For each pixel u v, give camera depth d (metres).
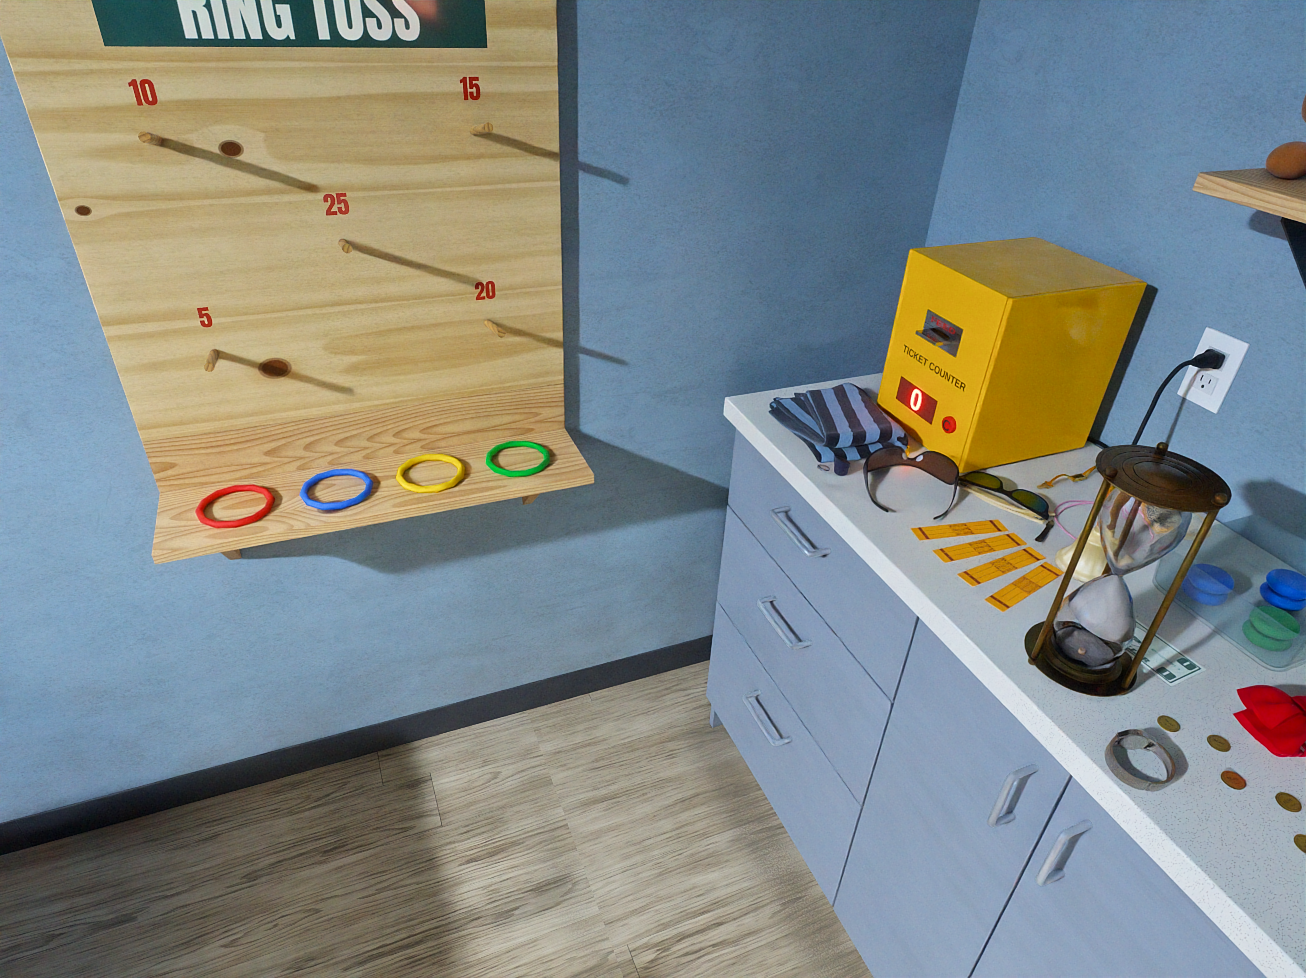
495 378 1.544
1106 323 1.290
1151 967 0.895
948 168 1.688
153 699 1.651
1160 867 0.861
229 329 1.319
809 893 1.715
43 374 1.269
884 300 1.830
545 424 1.639
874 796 1.365
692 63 1.397
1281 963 0.724
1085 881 0.962
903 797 1.285
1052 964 1.040
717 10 1.367
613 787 1.906
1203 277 1.247
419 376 1.484
